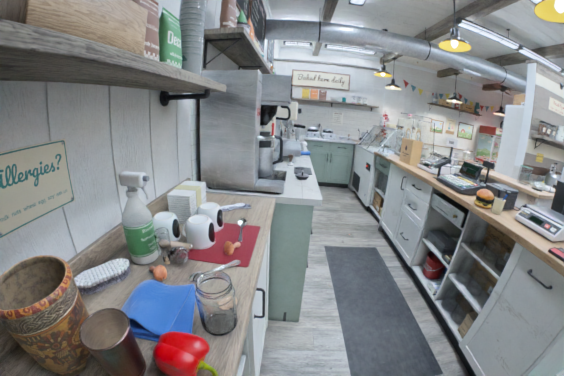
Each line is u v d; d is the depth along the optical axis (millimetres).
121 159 583
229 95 1012
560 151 1759
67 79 314
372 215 3170
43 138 310
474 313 1013
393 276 1858
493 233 1098
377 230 2728
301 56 5100
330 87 4275
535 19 1384
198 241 616
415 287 1692
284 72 4248
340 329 1327
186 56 665
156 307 372
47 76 255
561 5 490
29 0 119
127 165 614
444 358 999
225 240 687
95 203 483
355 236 2575
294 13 3058
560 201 804
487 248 1122
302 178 1422
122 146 581
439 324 1271
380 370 997
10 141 235
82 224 435
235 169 1117
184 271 527
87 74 310
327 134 4120
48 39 154
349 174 4216
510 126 2076
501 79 2719
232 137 1071
